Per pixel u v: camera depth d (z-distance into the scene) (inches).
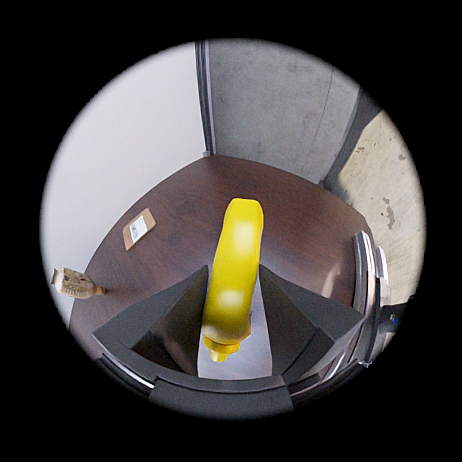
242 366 2.70
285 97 6.89
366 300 2.48
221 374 2.29
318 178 15.44
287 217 8.57
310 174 15.98
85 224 4.29
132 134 5.24
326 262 6.13
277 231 7.76
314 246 6.95
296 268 6.10
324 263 6.10
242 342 3.72
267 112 10.72
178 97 5.75
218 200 9.69
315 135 9.80
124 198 8.56
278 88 5.88
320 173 14.43
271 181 11.86
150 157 9.14
